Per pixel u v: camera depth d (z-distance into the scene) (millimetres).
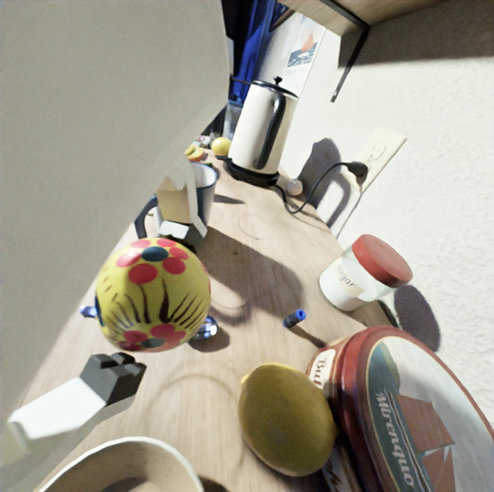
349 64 320
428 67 189
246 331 167
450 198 173
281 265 247
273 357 155
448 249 174
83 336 125
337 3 243
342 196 348
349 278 183
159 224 194
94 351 121
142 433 97
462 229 162
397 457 72
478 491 66
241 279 212
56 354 112
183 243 78
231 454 100
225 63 57
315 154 444
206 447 100
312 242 310
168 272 58
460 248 163
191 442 100
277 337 170
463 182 162
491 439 85
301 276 242
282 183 485
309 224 355
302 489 94
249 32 1505
